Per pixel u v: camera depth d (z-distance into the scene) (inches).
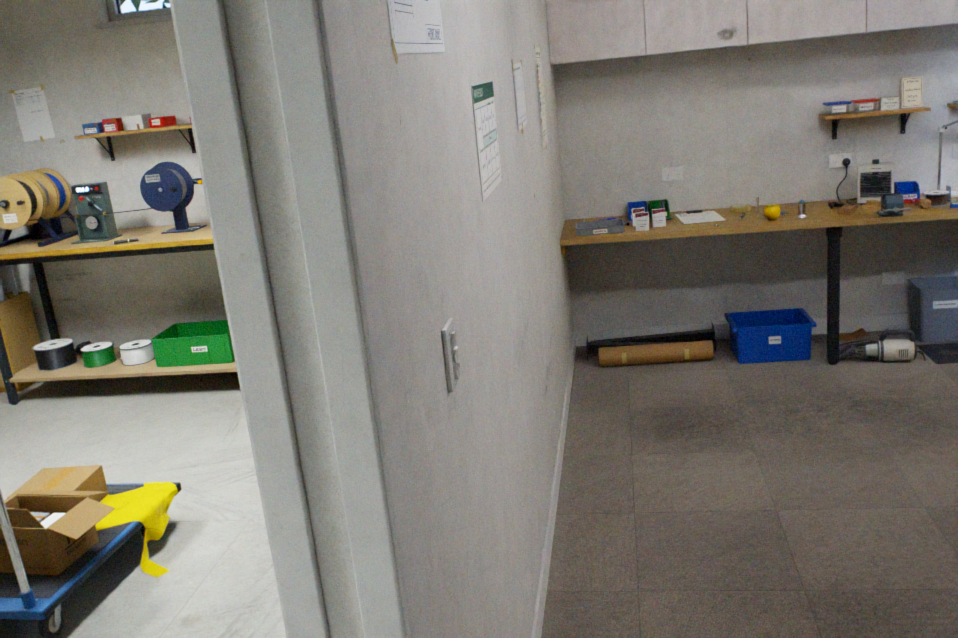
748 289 195.68
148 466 162.87
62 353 207.33
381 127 47.52
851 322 193.98
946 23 165.34
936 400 155.63
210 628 111.55
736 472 137.45
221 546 131.44
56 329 221.12
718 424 155.29
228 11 38.27
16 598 110.11
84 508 117.96
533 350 116.74
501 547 80.44
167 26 197.85
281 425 43.02
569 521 128.21
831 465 136.47
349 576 45.56
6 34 203.80
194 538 134.65
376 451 42.70
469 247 72.61
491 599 73.57
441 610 55.16
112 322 220.98
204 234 190.65
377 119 46.81
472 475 68.20
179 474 158.03
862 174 181.82
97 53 201.95
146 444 173.38
